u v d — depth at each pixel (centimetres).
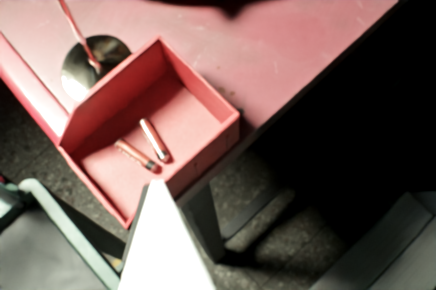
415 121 136.5
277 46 55.2
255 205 116.4
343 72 140.8
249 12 56.5
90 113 49.2
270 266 127.3
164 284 9.0
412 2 111.0
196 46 55.5
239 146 52.9
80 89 54.0
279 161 134.5
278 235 129.4
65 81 54.5
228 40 55.6
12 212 52.4
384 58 136.1
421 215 107.9
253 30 55.8
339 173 133.2
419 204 108.6
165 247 10.2
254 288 126.0
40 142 137.7
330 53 54.9
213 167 51.9
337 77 140.5
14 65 55.6
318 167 133.8
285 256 127.9
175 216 11.3
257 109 53.4
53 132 53.4
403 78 129.0
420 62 124.3
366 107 122.0
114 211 47.5
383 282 84.1
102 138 52.7
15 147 137.5
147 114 53.2
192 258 9.7
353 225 129.5
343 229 129.3
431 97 130.8
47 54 55.8
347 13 56.2
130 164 51.8
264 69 54.6
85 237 51.2
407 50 116.0
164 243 10.3
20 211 53.0
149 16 56.7
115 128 52.9
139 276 9.3
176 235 10.6
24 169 135.8
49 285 50.7
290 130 136.7
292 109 138.3
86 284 50.7
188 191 51.5
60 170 135.4
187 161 44.9
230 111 46.5
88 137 52.6
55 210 51.3
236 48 55.3
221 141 48.4
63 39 56.2
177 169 44.7
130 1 57.3
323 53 54.9
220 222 130.7
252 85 54.1
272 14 56.3
